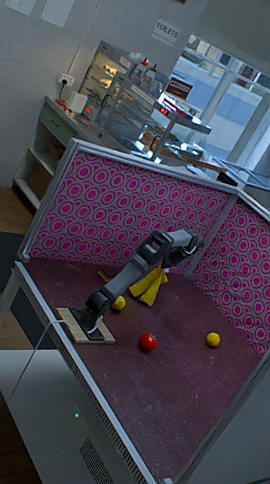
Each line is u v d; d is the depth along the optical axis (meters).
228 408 1.495
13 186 5.056
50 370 2.750
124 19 4.679
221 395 2.232
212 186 2.773
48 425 2.426
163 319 2.551
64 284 2.394
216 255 2.995
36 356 2.791
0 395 2.777
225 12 5.323
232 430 1.519
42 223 2.354
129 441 1.751
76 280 2.475
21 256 2.396
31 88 4.594
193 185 2.742
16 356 2.718
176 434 1.886
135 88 4.003
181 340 2.462
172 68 5.245
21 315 3.434
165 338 2.410
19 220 4.571
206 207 2.890
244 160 6.859
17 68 4.428
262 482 1.975
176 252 2.427
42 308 2.166
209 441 1.537
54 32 4.417
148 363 2.178
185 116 3.840
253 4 5.450
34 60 4.465
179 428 1.922
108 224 2.599
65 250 2.554
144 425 1.847
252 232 2.838
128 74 4.314
